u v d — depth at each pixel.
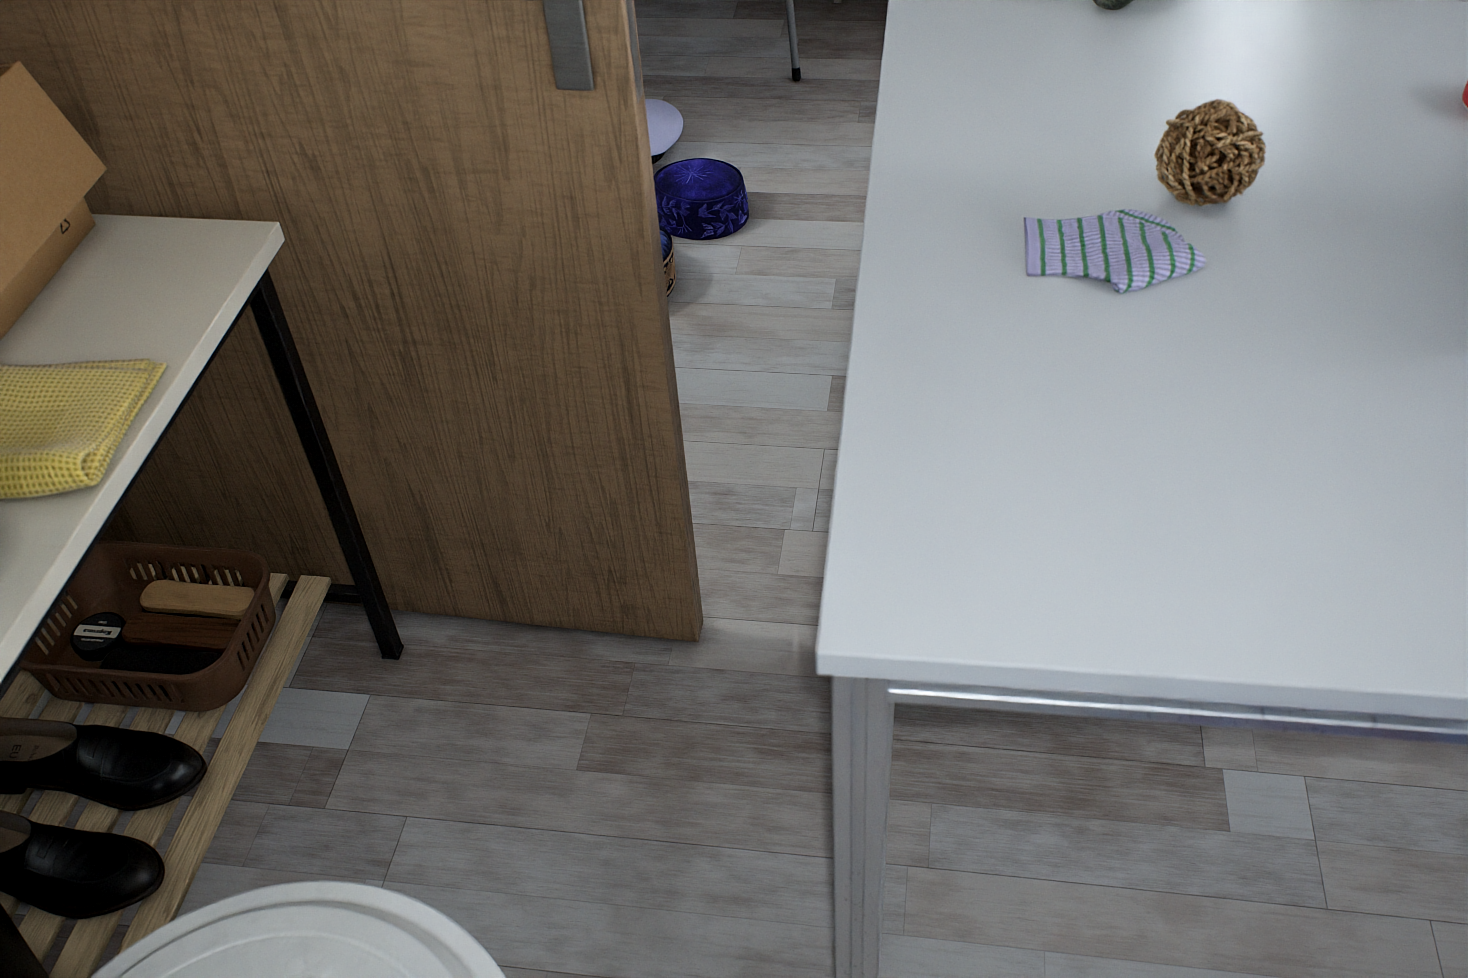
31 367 1.380
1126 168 1.432
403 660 2.060
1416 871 1.737
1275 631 0.999
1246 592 1.026
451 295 1.654
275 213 1.614
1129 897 1.731
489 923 1.752
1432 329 1.225
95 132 1.578
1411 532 1.059
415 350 1.728
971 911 1.729
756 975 1.685
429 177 1.539
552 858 1.812
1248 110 1.497
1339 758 1.857
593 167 1.492
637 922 1.742
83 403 1.338
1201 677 0.974
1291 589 1.025
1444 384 1.174
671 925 1.737
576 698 1.993
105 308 1.470
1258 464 1.119
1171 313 1.261
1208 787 1.836
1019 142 1.478
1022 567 1.054
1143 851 1.775
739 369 2.494
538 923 1.748
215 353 1.496
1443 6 1.633
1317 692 0.968
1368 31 1.602
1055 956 1.682
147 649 1.839
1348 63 1.555
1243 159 1.317
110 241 1.560
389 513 1.959
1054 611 1.022
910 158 1.468
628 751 1.924
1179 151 1.332
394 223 1.593
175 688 1.771
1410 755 1.855
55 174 1.460
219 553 1.905
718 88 3.211
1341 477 1.104
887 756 1.635
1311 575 1.034
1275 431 1.145
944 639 1.009
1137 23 1.648
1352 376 1.187
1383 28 1.605
